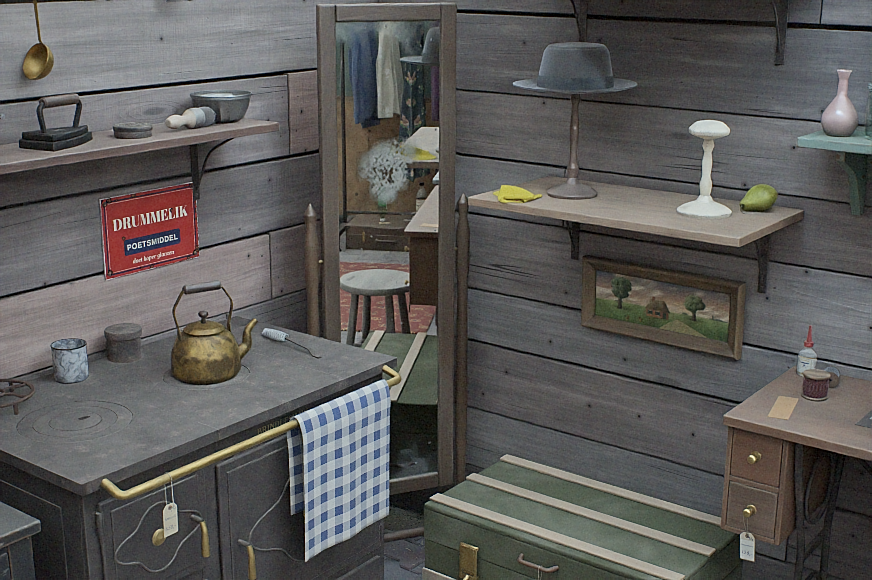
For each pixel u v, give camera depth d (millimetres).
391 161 3185
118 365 2825
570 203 2898
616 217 2745
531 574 2861
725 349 3029
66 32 2676
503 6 3236
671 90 2987
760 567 3126
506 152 3335
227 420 2495
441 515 3000
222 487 2510
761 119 2863
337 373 2779
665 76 2988
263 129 2911
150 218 2954
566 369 3367
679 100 2979
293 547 2722
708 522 2923
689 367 3126
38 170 2679
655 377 3195
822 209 2817
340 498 2691
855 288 2811
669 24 2951
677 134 3006
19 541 2192
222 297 3202
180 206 3025
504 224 3393
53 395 2629
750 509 2612
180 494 2410
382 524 3011
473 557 2945
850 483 2920
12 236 2654
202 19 2984
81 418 2507
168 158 2972
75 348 2683
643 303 3158
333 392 2722
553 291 3340
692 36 2921
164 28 2894
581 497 3064
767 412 2607
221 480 2504
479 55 3317
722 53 2884
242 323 3152
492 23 3268
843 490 2936
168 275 3038
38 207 2695
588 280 3230
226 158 3128
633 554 2771
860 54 2684
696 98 2950
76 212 2780
